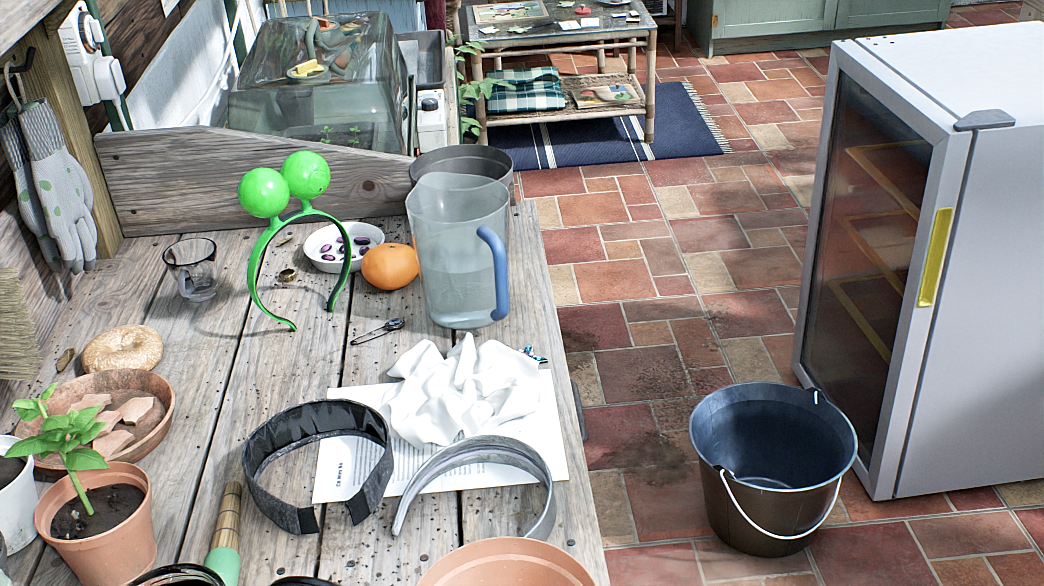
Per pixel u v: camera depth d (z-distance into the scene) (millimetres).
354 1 2719
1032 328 1826
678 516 2047
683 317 2661
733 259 2900
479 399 988
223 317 1150
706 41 4348
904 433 1933
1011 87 1719
